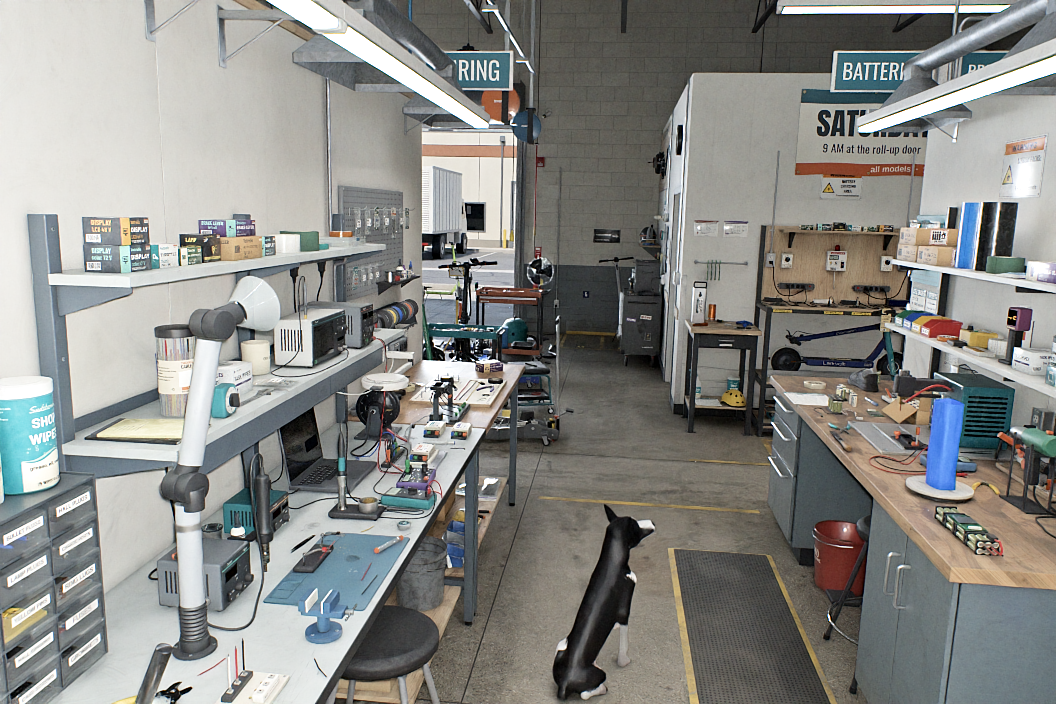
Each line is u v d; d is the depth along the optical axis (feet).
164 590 5.906
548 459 19.247
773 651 10.885
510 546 14.191
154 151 6.574
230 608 5.973
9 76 4.990
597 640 9.945
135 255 5.513
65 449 5.418
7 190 5.014
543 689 9.958
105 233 5.331
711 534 14.936
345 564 6.726
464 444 10.304
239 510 7.213
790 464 13.737
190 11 7.025
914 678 7.928
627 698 9.813
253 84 8.279
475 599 11.640
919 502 8.566
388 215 13.102
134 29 6.236
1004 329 11.163
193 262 6.304
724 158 22.503
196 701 4.845
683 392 23.782
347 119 11.153
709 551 14.086
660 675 10.320
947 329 11.700
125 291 5.227
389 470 9.210
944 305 13.118
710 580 12.965
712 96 22.261
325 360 8.603
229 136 7.820
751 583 12.892
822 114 21.965
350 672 6.920
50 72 5.344
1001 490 9.012
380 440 9.332
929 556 7.454
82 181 5.710
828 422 11.849
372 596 6.183
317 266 10.271
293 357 8.067
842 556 12.464
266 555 6.366
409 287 14.906
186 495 5.096
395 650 7.116
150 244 5.688
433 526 13.400
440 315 45.132
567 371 30.004
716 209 22.767
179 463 5.161
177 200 6.948
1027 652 7.163
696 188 22.736
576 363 31.645
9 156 5.018
